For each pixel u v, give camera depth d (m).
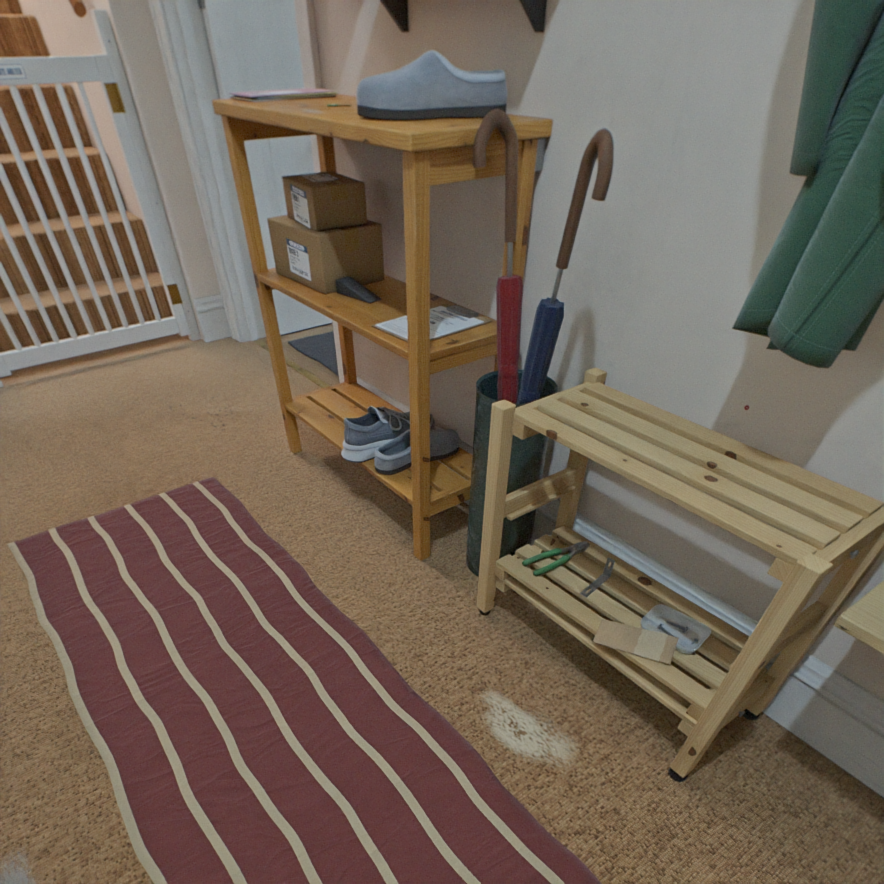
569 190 1.021
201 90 1.981
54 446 1.951
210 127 2.055
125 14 1.861
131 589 1.445
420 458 1.295
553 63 0.942
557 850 0.983
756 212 0.814
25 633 1.348
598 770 1.094
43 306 2.328
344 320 1.278
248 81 2.014
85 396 2.215
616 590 1.181
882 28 0.559
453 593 1.436
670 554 1.215
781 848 0.989
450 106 0.968
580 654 1.295
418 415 1.216
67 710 1.195
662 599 1.163
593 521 1.350
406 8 1.110
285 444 1.953
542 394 1.222
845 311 0.666
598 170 0.781
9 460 1.889
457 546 1.566
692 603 1.151
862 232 0.615
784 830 1.011
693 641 1.069
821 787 1.068
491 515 1.157
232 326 2.570
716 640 1.136
